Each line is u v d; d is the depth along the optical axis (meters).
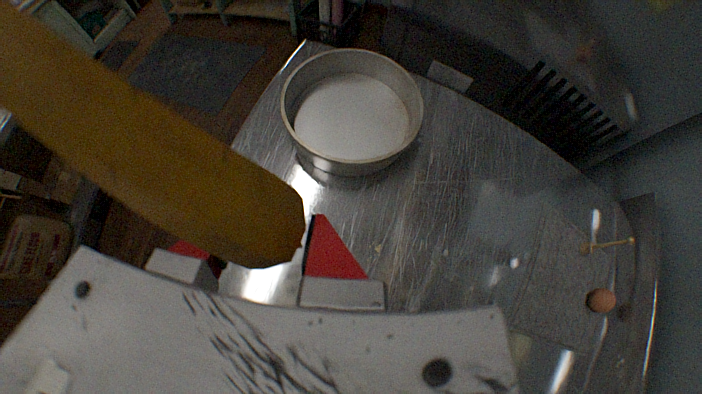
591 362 0.224
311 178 0.304
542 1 0.193
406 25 0.365
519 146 0.330
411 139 0.264
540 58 0.278
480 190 0.307
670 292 0.157
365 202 0.298
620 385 0.155
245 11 1.401
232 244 0.061
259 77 1.409
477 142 0.327
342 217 0.293
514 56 0.309
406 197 0.302
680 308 0.135
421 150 0.319
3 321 0.752
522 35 0.264
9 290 0.843
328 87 0.339
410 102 0.308
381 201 0.299
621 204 0.297
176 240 1.131
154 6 1.761
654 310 0.160
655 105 0.177
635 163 0.295
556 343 0.240
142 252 1.096
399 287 0.273
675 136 0.197
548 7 0.195
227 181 0.056
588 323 0.245
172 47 1.512
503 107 0.428
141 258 1.086
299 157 0.311
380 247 0.284
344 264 0.078
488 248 0.287
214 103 1.350
